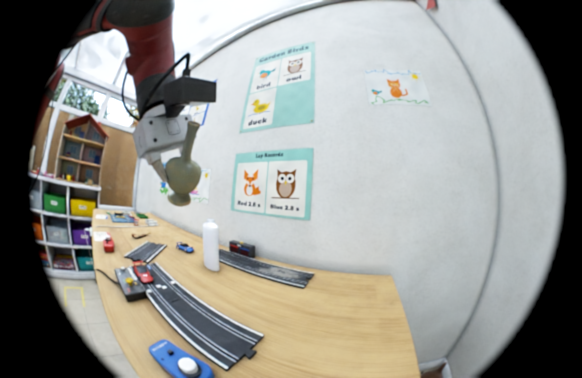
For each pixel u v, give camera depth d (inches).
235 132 33.59
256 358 5.91
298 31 32.38
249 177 30.36
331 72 27.21
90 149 27.98
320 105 27.11
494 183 13.64
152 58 5.47
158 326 5.54
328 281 18.62
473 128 16.18
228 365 4.58
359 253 21.71
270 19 36.40
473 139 16.18
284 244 26.15
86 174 26.73
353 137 24.36
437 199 18.36
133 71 5.17
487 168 14.61
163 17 3.36
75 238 14.63
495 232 12.29
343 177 24.19
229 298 12.83
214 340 6.49
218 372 3.87
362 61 25.15
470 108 16.37
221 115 36.53
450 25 13.36
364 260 21.26
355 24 26.68
